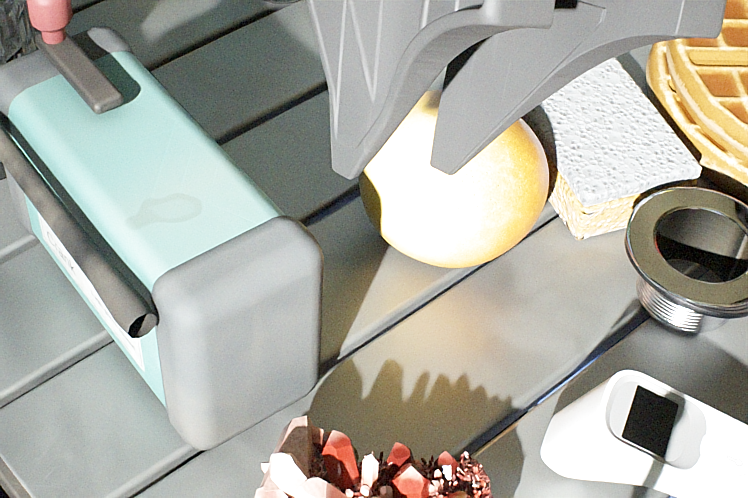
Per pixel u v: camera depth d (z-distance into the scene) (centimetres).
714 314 51.6
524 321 54.6
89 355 52.8
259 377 46.9
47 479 47.6
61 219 45.1
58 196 48.3
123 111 48.7
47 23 48.4
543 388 52.4
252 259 43.5
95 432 49.3
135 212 45.0
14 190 53.5
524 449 50.0
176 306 42.2
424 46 33.0
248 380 46.5
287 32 67.4
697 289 51.6
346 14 38.4
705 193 55.5
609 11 35.3
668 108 62.4
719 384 52.8
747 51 62.7
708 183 61.3
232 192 46.0
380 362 52.6
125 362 51.7
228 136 61.9
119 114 48.5
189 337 42.6
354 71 38.5
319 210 58.6
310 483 42.8
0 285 54.1
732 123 58.9
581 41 36.2
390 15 36.3
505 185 51.7
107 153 47.0
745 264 54.3
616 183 56.3
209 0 69.0
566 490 48.8
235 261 43.4
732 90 60.7
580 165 56.9
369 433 50.1
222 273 43.0
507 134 52.4
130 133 47.8
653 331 54.6
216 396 45.8
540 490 48.7
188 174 46.5
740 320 55.3
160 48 65.9
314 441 46.3
